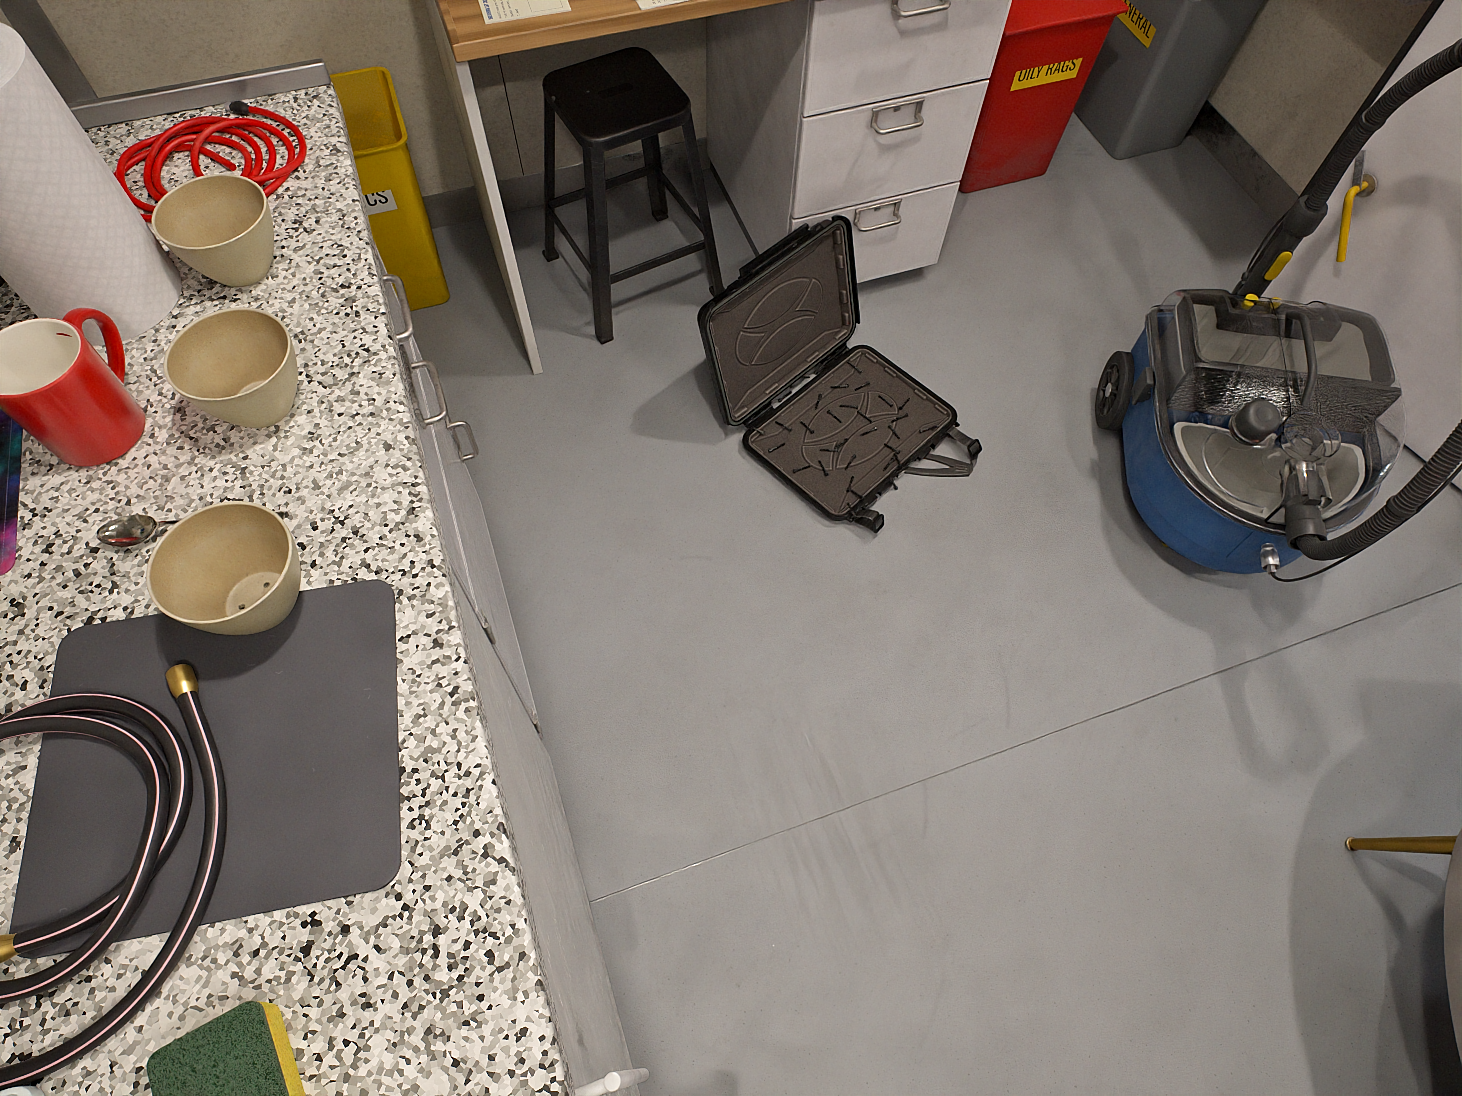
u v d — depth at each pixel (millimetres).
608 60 1803
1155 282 2200
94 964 587
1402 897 1515
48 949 587
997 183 2342
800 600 1758
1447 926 1253
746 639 1715
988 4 1597
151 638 694
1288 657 1724
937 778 1594
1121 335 2113
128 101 974
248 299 870
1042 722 1649
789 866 1516
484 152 1524
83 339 715
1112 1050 1395
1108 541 1840
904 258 2083
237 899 605
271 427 798
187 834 624
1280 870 1532
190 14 1677
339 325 857
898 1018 1409
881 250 2033
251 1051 537
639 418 1962
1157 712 1664
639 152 2249
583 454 1913
